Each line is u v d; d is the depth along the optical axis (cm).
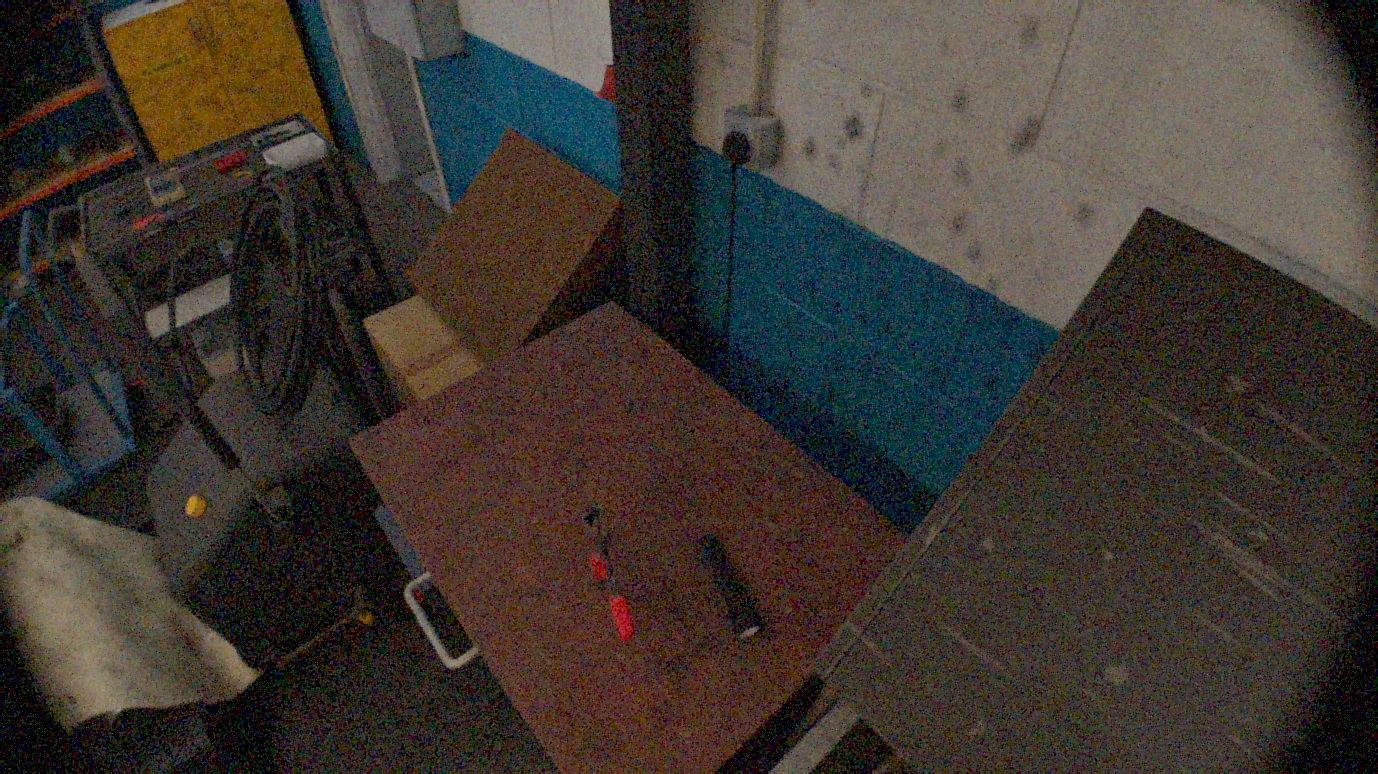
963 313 95.4
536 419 107.4
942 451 112.6
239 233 128.5
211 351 200.5
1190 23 56.1
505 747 146.2
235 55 297.8
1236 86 55.5
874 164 95.5
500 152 169.7
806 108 99.8
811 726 76.4
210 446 97.2
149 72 273.8
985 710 33.3
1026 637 33.1
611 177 154.7
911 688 35.6
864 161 96.2
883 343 111.3
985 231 86.2
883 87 87.9
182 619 137.6
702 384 113.2
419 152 339.4
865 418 124.6
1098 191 71.8
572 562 88.6
